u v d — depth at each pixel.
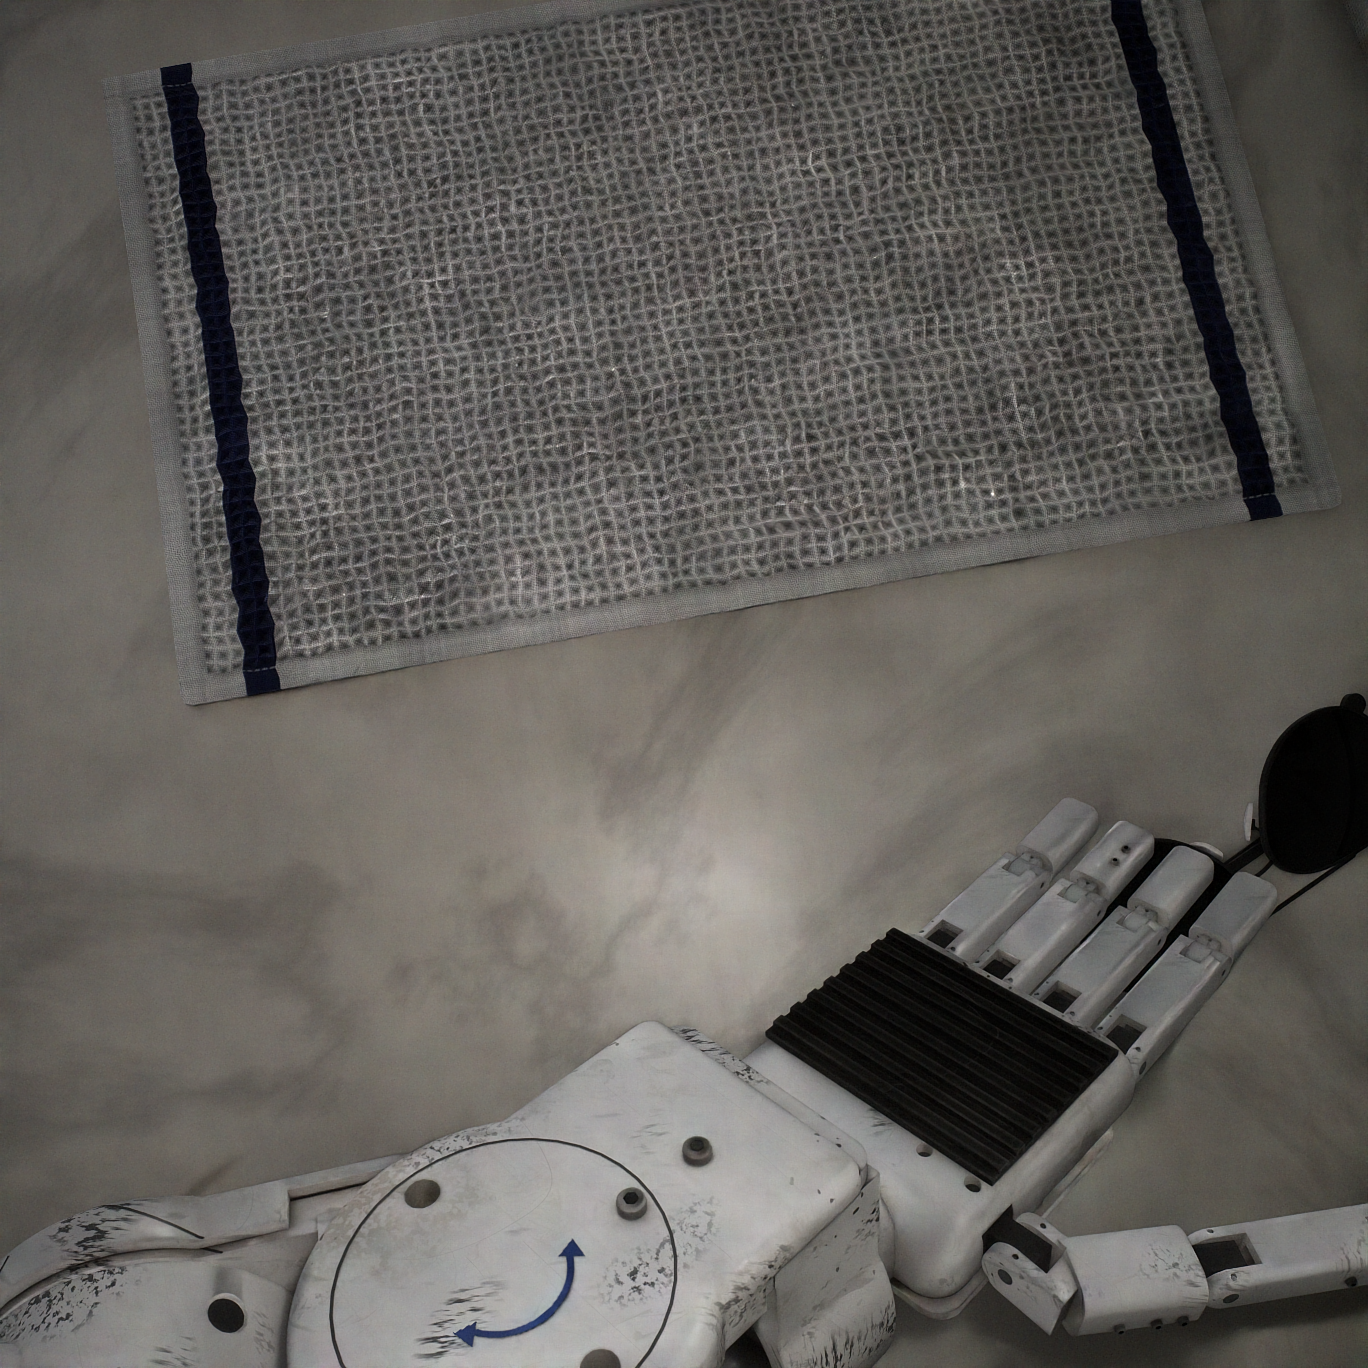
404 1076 0.464
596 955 0.473
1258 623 0.499
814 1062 0.354
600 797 0.484
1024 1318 0.449
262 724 0.489
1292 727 0.473
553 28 0.546
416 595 0.497
